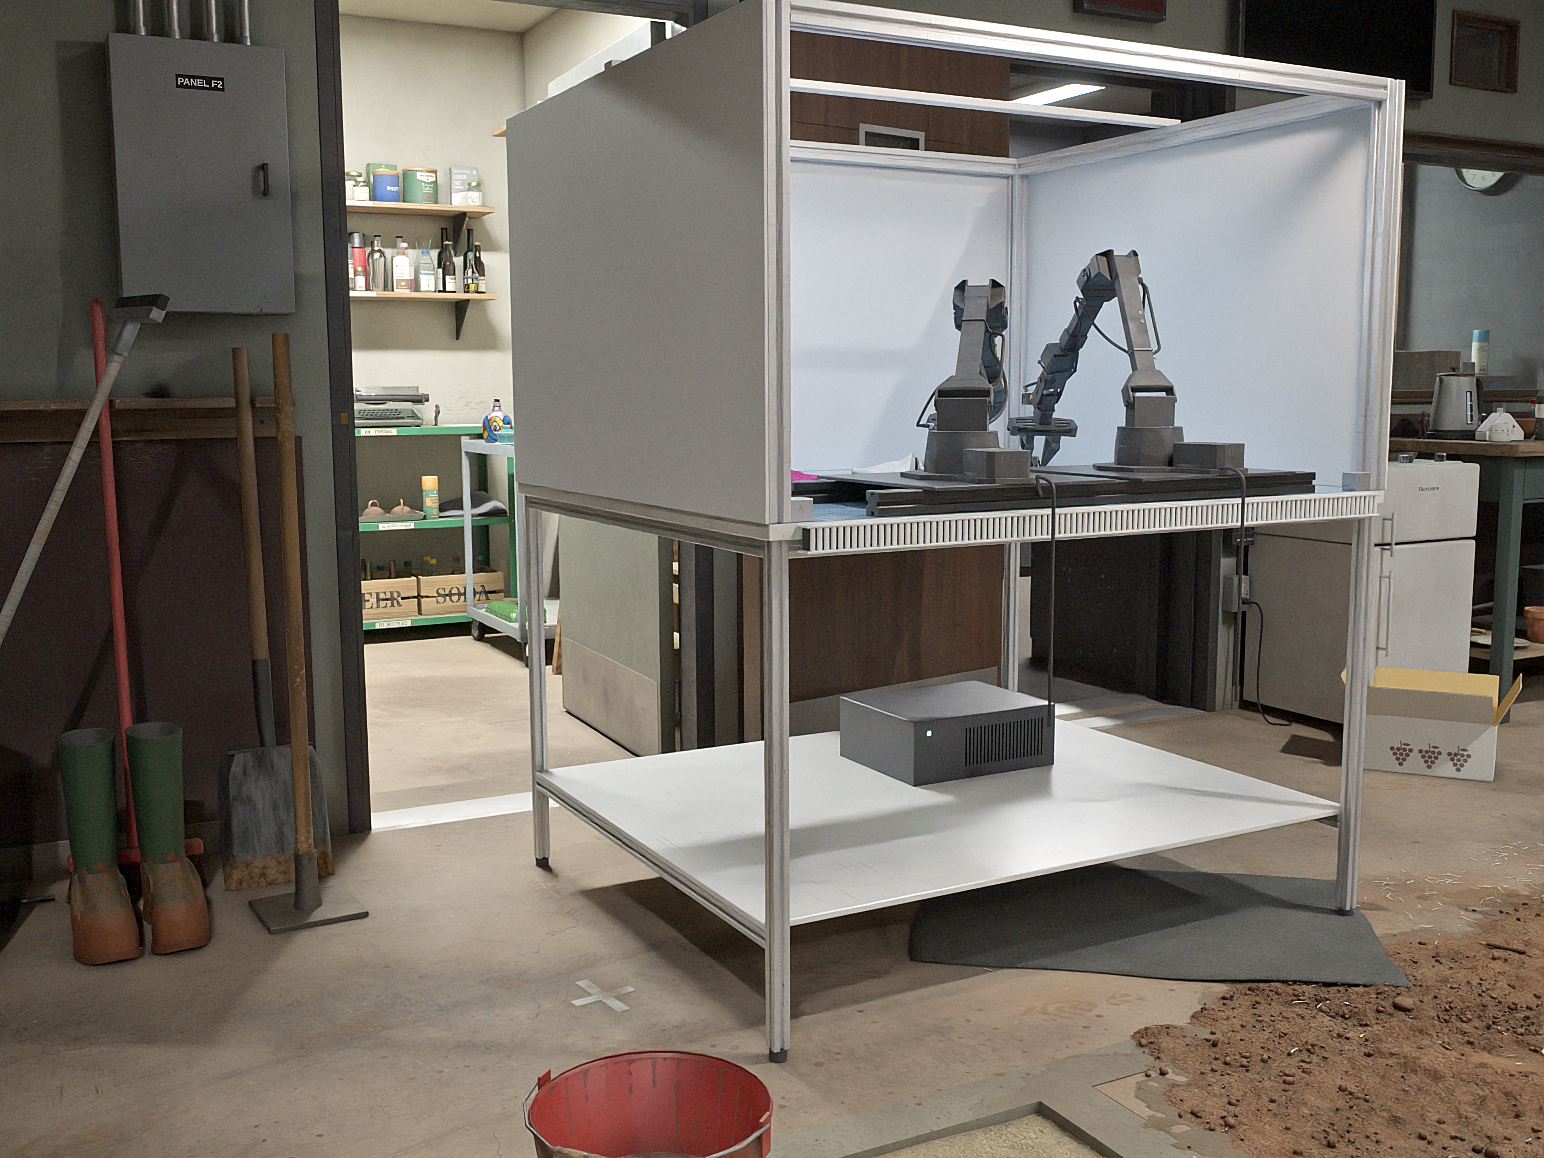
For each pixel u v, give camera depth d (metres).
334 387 3.496
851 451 3.699
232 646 3.451
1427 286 6.748
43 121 3.153
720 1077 1.860
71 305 3.218
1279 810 3.005
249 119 3.243
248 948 2.897
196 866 3.223
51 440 3.212
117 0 3.192
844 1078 2.343
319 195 3.432
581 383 2.899
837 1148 2.127
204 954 2.867
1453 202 6.599
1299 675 4.729
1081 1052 2.428
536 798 3.358
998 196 3.824
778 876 2.355
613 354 2.746
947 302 3.785
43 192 3.168
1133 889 3.193
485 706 5.080
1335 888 3.189
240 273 3.271
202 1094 2.297
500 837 3.606
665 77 2.470
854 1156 2.114
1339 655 4.581
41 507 3.232
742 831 2.887
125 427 3.277
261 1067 2.388
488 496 6.735
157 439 3.326
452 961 2.828
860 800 3.098
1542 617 4.904
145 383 3.305
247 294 3.283
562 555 4.902
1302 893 3.159
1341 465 3.002
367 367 6.612
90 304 3.184
